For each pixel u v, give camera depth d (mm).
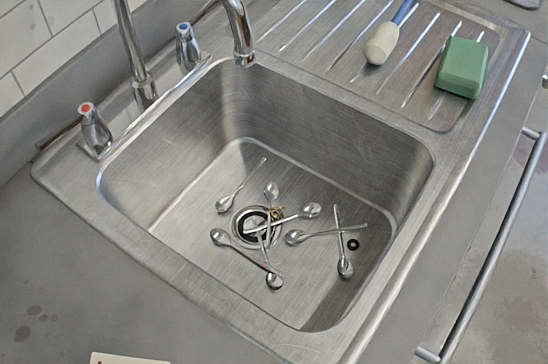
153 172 761
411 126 695
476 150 673
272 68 767
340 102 728
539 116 1936
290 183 871
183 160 819
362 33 825
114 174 682
